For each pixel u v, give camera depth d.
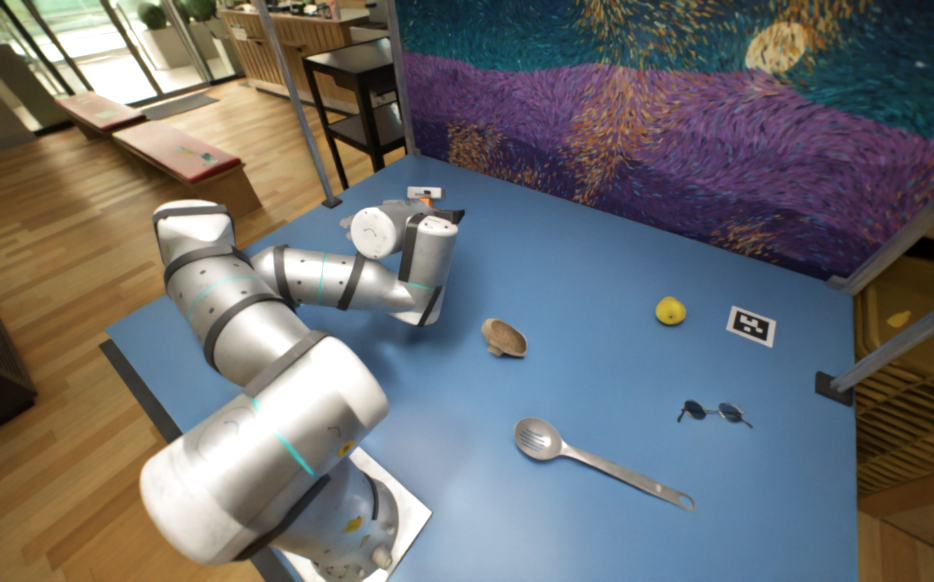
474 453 0.703
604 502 0.633
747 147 0.905
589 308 0.950
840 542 0.578
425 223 0.627
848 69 0.729
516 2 1.025
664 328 0.893
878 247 0.869
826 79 0.755
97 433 1.588
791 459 0.668
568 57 1.029
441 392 0.798
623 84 0.987
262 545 0.334
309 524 0.375
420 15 1.230
